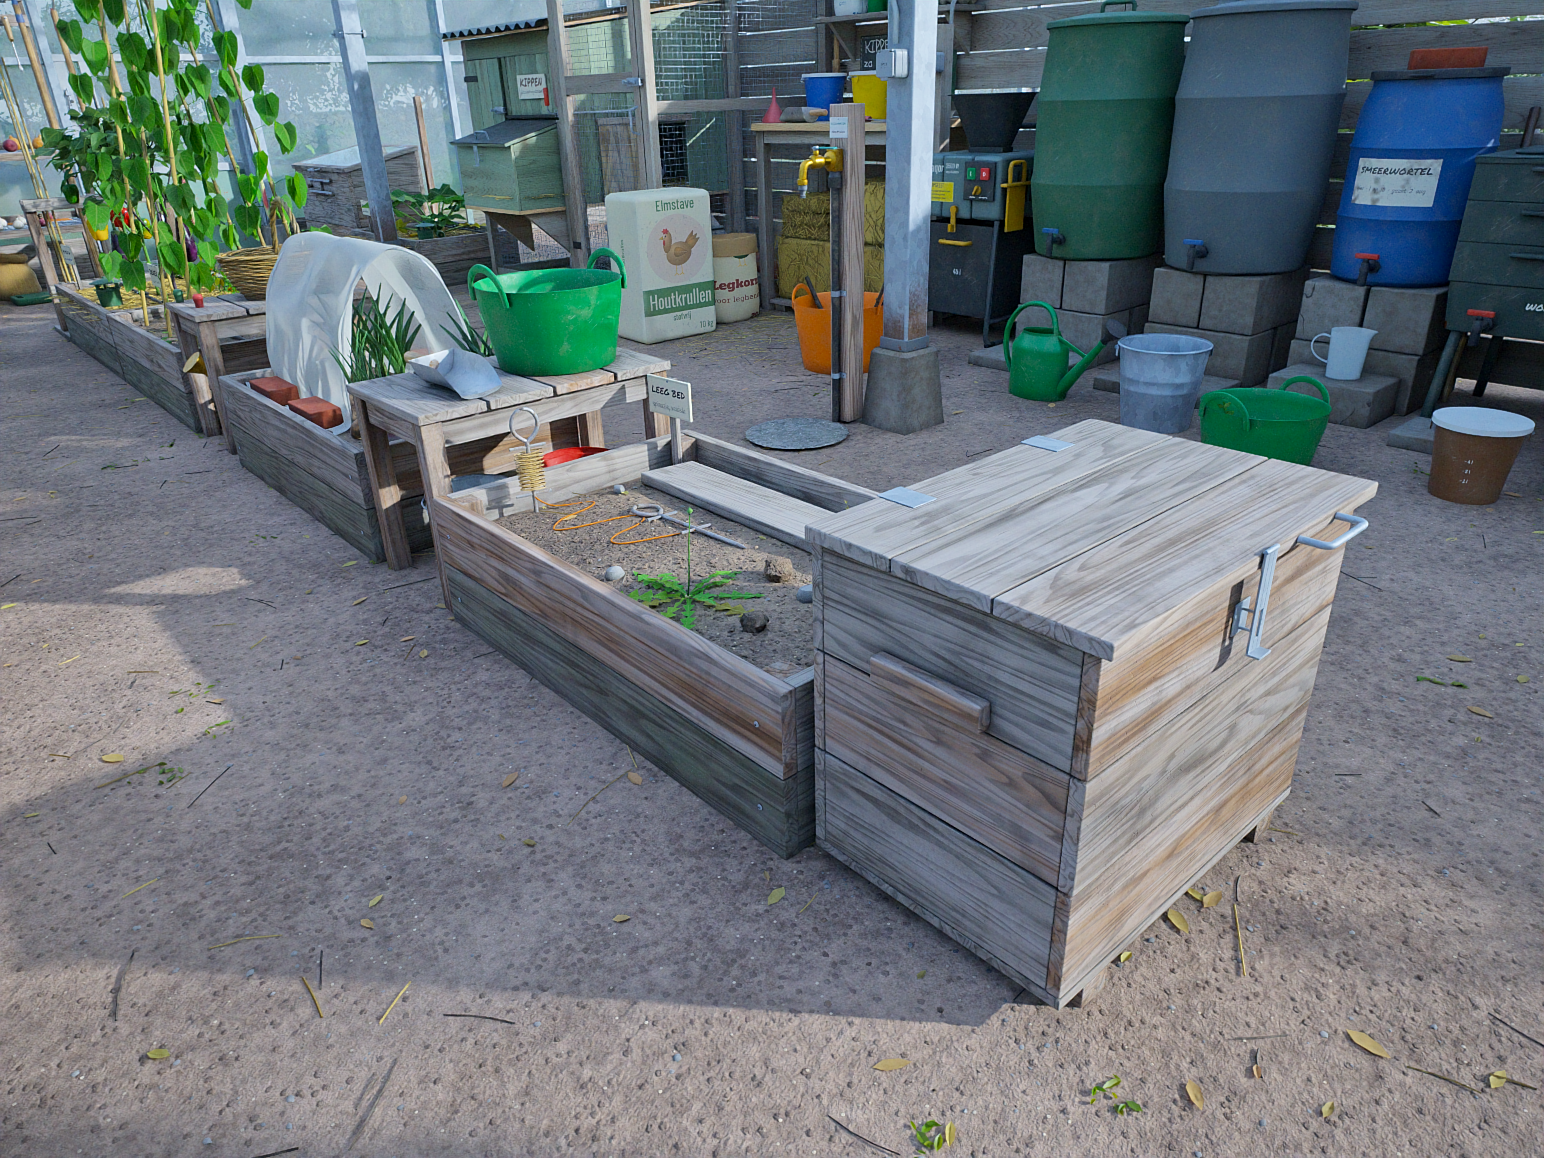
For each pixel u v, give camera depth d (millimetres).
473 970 1296
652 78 4470
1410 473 2797
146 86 3443
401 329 2787
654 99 4507
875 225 4570
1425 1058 1139
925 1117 1093
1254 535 1157
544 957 1313
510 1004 1246
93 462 3251
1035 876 1136
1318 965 1263
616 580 1802
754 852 1483
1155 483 1316
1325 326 3363
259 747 1765
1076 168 3727
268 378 3008
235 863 1495
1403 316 3188
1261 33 3166
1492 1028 1172
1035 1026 1193
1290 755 1461
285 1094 1142
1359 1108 1086
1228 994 1227
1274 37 3156
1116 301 3910
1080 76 3614
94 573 2460
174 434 3507
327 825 1568
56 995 1281
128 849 1531
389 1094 1138
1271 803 1470
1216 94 3282
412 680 1955
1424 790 1562
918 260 3104
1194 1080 1122
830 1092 1124
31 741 1806
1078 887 1101
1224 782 1311
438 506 2044
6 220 6233
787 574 1755
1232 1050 1156
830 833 1409
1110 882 1159
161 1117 1120
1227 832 1379
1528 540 2376
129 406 3860
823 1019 1212
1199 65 3328
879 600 1185
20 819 1605
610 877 1444
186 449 3348
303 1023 1230
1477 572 2234
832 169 3019
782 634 1600
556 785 1641
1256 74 3202
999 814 1145
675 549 1907
